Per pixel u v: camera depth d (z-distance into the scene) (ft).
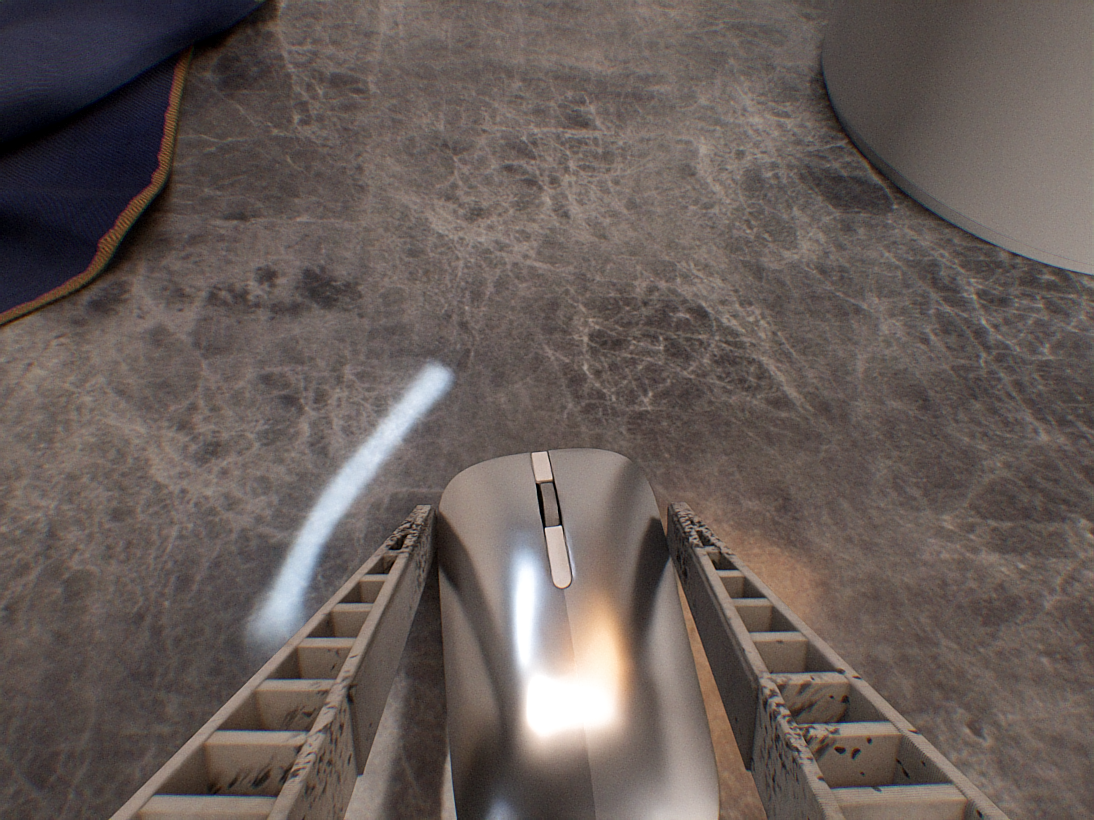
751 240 0.860
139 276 0.794
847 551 0.649
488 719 0.504
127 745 0.539
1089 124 0.686
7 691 0.555
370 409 0.712
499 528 0.587
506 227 0.856
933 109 0.801
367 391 0.723
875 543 0.655
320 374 0.732
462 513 0.609
